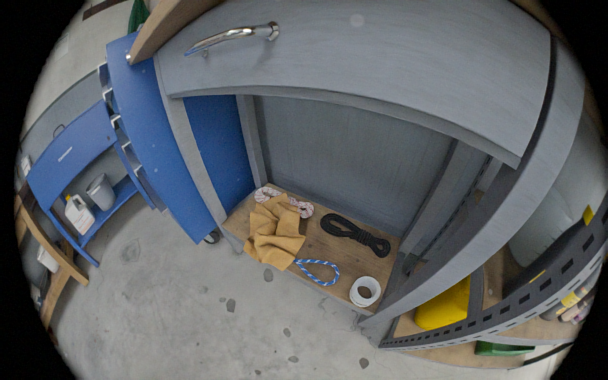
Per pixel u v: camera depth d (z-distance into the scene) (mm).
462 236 169
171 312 549
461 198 430
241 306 629
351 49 106
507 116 69
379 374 421
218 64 173
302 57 128
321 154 627
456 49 66
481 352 287
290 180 808
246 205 714
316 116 541
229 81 183
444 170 345
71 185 493
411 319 498
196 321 548
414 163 464
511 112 65
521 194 87
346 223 627
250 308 627
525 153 76
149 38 126
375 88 118
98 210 683
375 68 107
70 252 396
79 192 582
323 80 134
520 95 52
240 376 410
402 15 70
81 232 492
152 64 281
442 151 395
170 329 489
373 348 505
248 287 695
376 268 520
